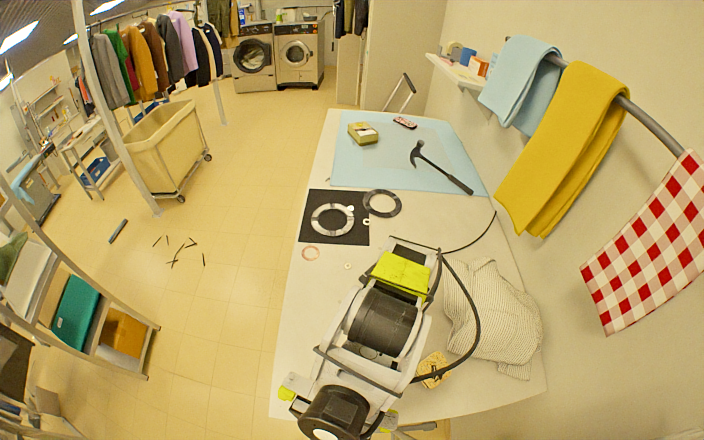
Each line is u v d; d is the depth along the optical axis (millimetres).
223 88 4265
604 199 403
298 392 260
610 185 381
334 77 4673
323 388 193
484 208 957
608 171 385
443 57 1084
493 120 951
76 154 1416
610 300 270
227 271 1632
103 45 709
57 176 2137
